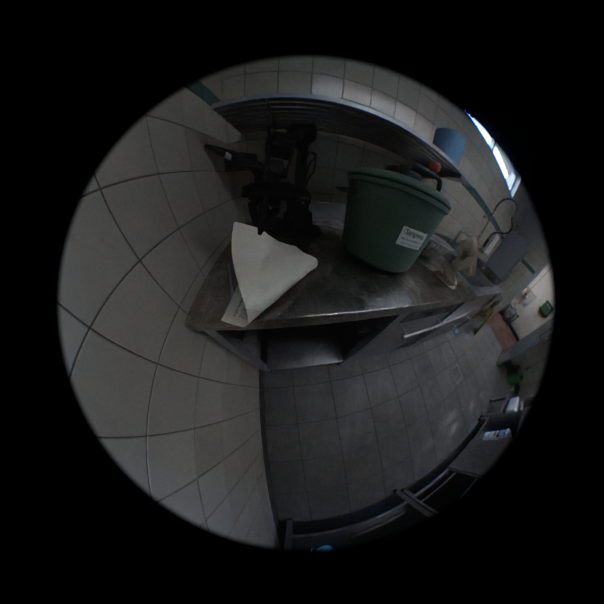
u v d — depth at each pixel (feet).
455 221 1.996
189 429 0.516
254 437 1.546
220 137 0.708
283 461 1.653
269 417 2.347
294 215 1.381
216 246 1.360
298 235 1.508
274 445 1.905
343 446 1.911
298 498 0.975
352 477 1.325
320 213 2.120
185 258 0.831
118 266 0.250
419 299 0.947
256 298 0.677
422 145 0.528
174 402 0.503
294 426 2.251
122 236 0.237
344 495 0.987
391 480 1.055
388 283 1.050
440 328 2.176
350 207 0.945
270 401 2.605
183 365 0.717
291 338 3.137
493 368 2.221
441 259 1.742
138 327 0.387
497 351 2.702
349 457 1.706
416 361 3.218
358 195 0.784
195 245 0.947
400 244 0.819
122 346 0.262
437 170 0.410
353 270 1.129
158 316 0.555
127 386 0.221
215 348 1.251
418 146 0.594
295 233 1.550
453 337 3.685
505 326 3.795
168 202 0.503
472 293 1.150
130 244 0.303
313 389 2.861
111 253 0.195
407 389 2.692
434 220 0.585
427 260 1.546
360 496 0.903
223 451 0.726
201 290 0.902
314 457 1.751
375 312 0.871
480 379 2.186
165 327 0.609
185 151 0.404
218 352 1.299
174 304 0.720
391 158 1.216
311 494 1.062
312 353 2.917
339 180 1.667
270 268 0.822
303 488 1.181
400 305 0.888
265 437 1.970
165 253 0.599
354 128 0.722
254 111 0.408
